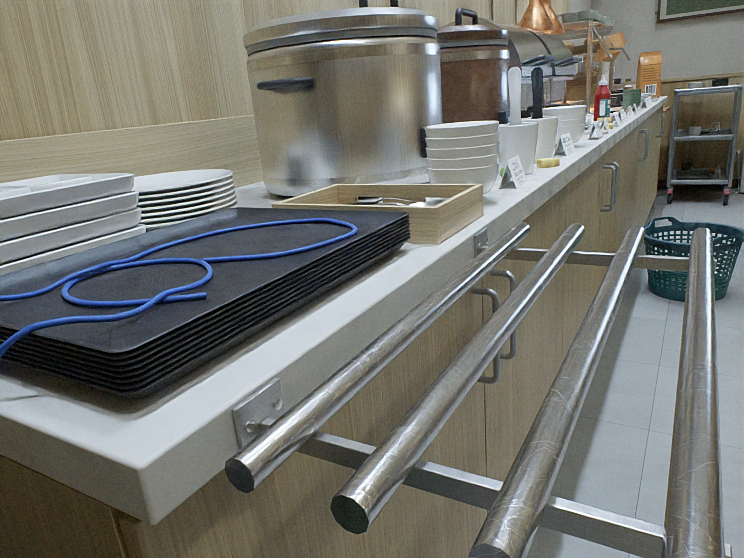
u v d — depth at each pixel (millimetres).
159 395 359
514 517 235
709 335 383
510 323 442
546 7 2562
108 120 1028
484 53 1302
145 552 322
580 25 2655
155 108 1114
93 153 984
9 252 561
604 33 3290
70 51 955
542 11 2394
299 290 460
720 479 257
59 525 364
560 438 290
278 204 759
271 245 590
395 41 929
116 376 328
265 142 1037
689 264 543
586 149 1423
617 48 5010
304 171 989
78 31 965
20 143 877
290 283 451
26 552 412
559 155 1354
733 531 1282
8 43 870
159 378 344
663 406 1787
